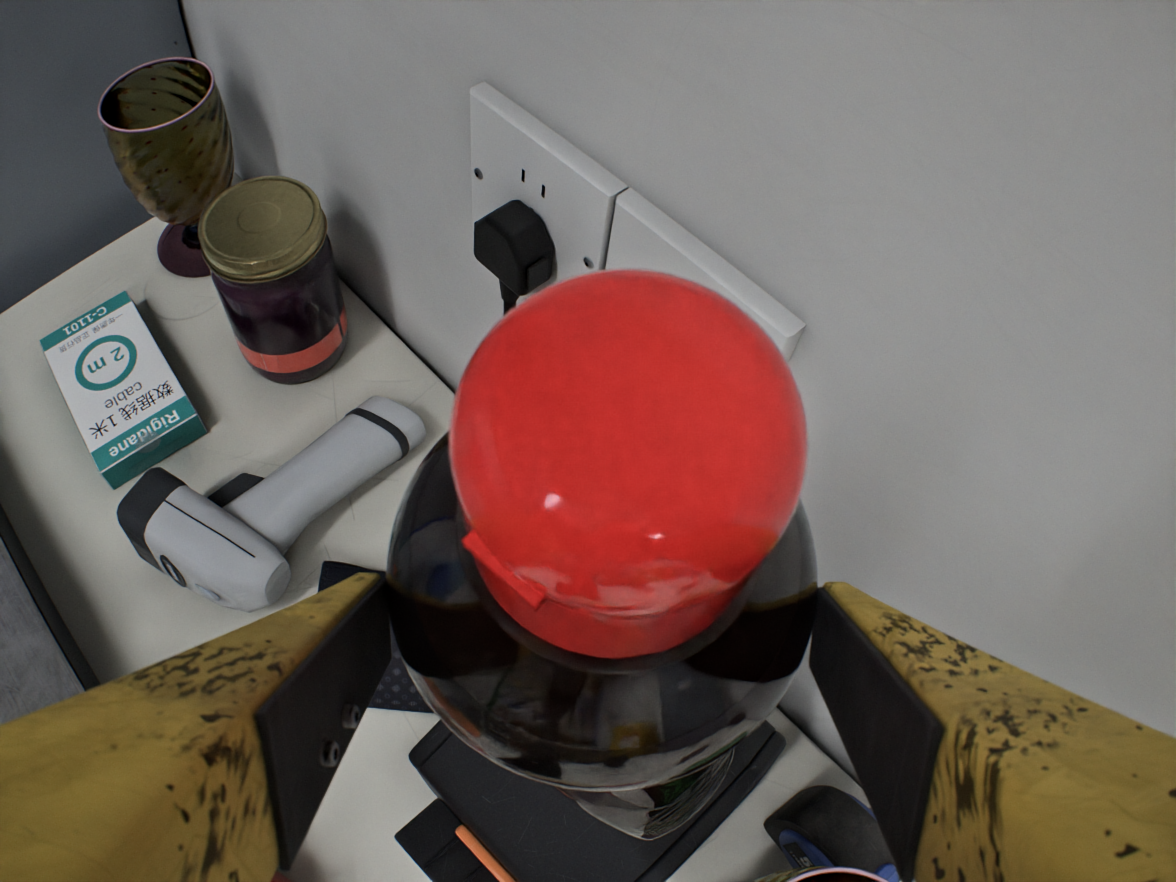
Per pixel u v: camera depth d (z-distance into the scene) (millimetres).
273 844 77
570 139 320
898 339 257
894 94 205
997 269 213
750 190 266
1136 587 235
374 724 452
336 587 115
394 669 454
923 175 214
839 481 323
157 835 55
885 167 221
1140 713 261
